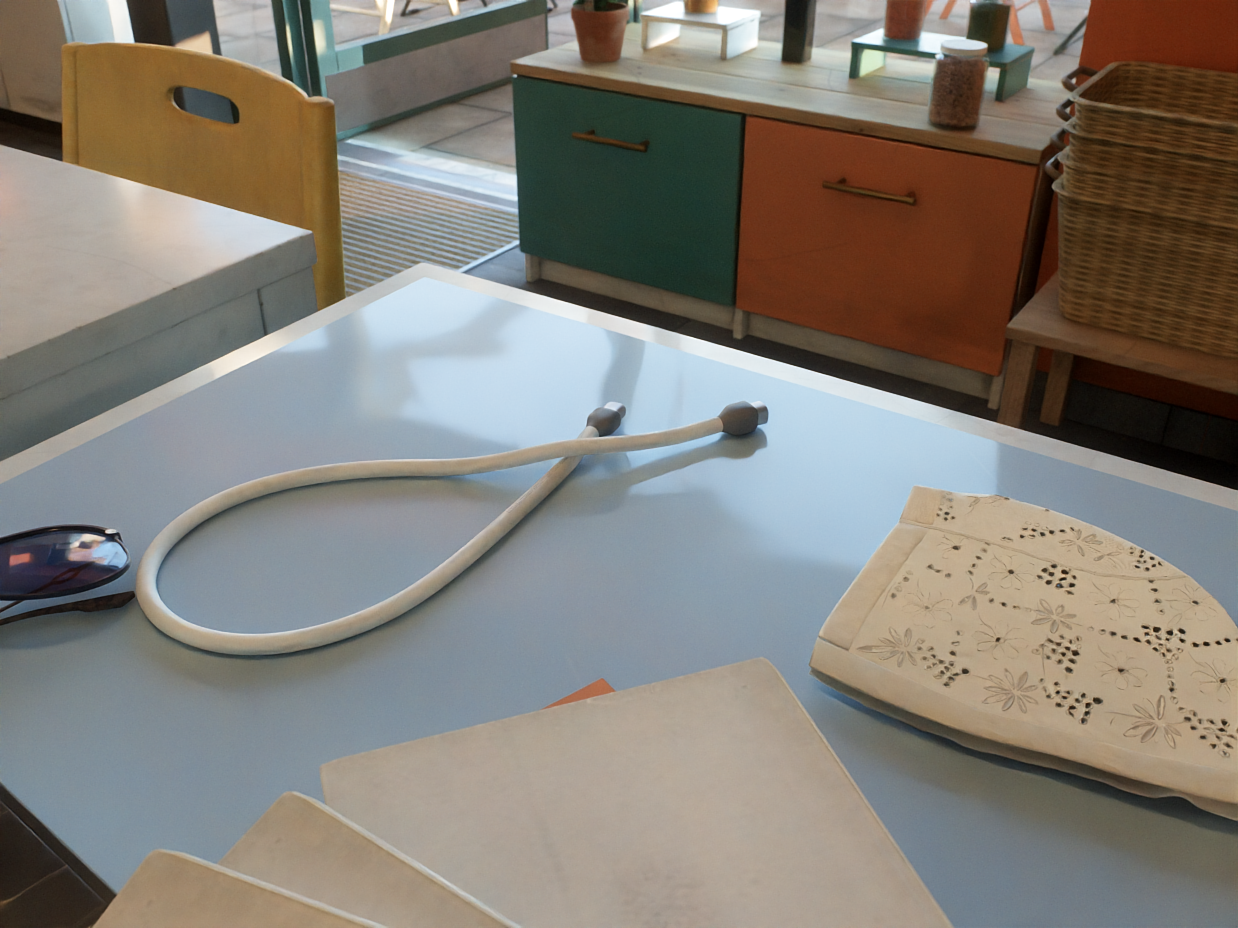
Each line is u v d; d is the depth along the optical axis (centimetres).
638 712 36.8
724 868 31.8
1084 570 44.9
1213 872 36.5
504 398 62.5
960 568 45.7
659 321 248.4
